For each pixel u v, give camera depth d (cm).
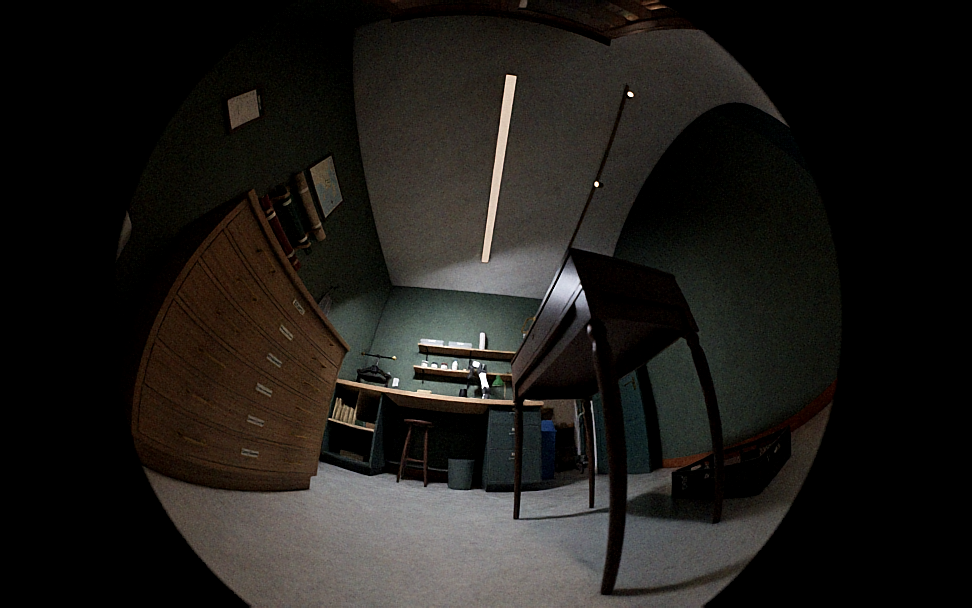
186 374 19.5
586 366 99.2
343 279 209.8
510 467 170.6
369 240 256.9
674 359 152.2
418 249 301.1
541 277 333.3
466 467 175.3
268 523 22.5
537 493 148.0
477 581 27.6
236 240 36.1
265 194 82.8
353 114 137.2
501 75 116.3
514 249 293.3
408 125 160.5
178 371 16.7
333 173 147.3
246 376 44.2
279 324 61.9
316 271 160.9
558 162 187.2
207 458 18.9
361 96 124.4
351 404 216.8
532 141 172.1
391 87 122.3
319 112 94.4
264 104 41.7
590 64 88.2
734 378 78.6
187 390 18.4
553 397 123.1
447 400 200.0
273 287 57.0
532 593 20.8
